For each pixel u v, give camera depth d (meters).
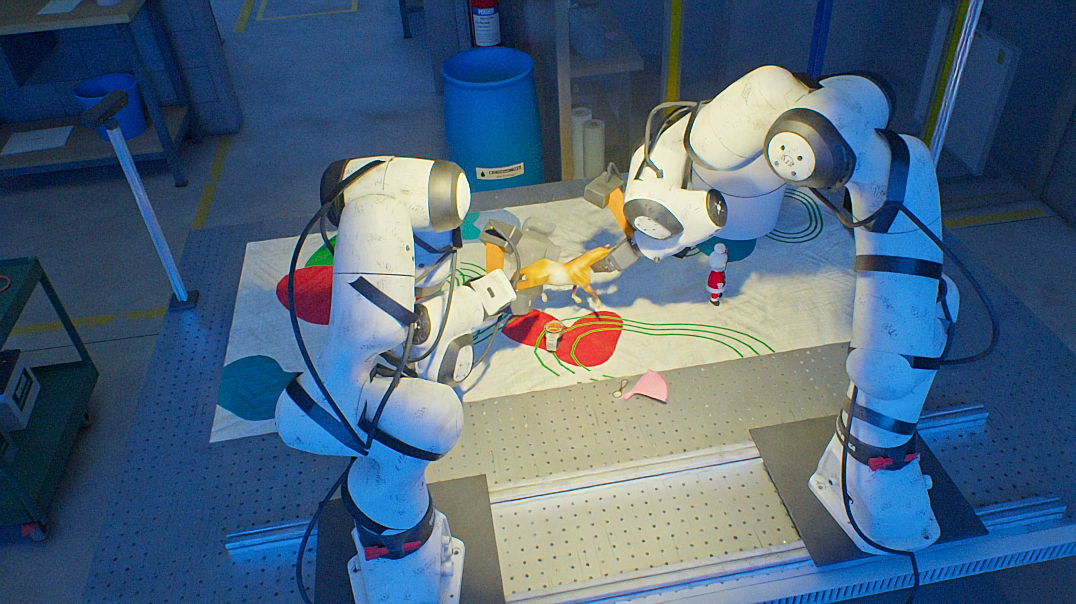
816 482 1.407
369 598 1.215
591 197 1.565
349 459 1.555
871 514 1.297
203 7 4.292
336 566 1.333
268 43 5.712
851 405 1.273
